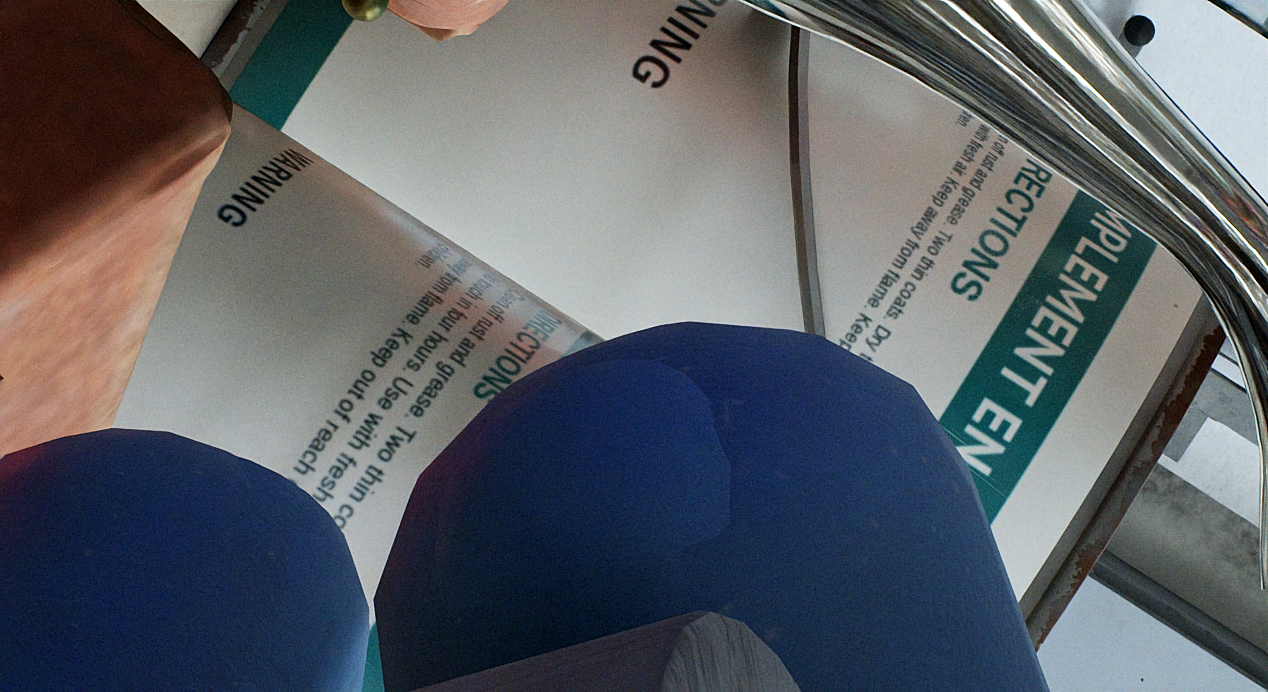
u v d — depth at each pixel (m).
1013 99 0.400
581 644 0.109
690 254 0.657
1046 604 0.651
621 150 0.660
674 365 0.133
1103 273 0.674
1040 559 0.652
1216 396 3.140
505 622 0.129
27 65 0.364
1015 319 0.662
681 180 0.660
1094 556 0.651
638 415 0.130
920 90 0.691
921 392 0.655
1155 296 0.675
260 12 0.661
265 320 0.490
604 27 0.669
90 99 0.364
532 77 0.662
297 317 0.492
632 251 0.657
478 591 0.130
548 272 0.657
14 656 0.169
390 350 0.494
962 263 0.665
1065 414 0.657
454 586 0.131
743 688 0.109
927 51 0.400
